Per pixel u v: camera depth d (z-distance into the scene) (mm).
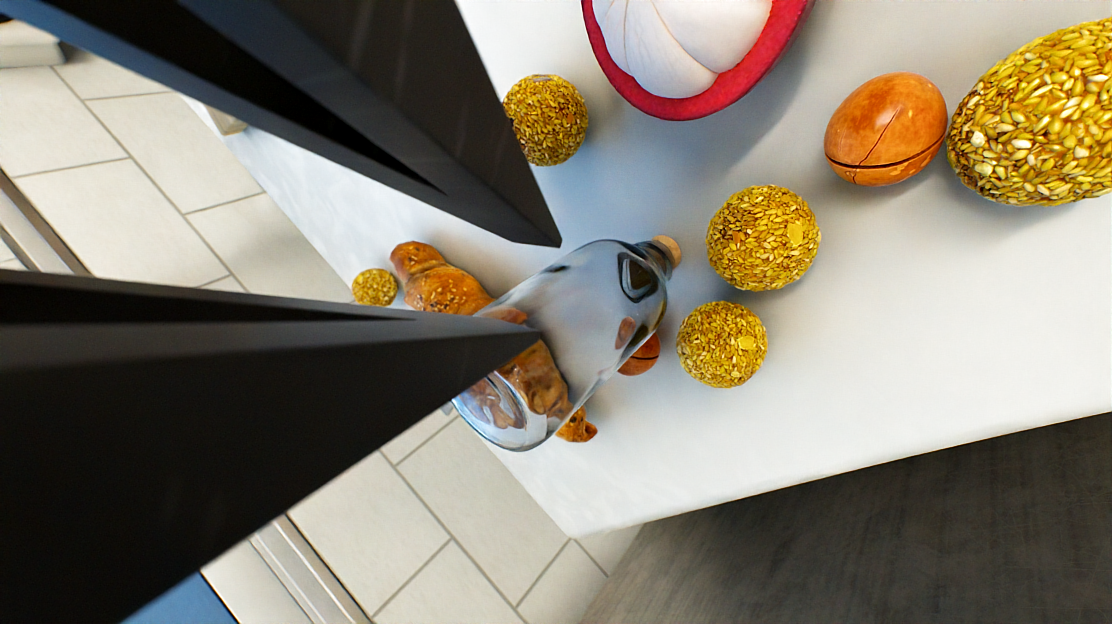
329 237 386
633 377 228
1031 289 115
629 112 159
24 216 464
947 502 240
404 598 433
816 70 119
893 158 100
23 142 499
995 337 124
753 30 97
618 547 546
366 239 342
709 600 323
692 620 319
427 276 254
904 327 137
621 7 99
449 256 280
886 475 291
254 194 580
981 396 134
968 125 89
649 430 241
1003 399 130
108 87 572
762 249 122
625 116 160
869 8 107
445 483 501
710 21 94
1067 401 122
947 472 256
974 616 187
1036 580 181
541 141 154
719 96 111
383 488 473
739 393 190
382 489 472
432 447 515
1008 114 83
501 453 383
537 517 524
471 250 262
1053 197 87
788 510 340
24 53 533
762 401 185
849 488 308
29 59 539
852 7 109
